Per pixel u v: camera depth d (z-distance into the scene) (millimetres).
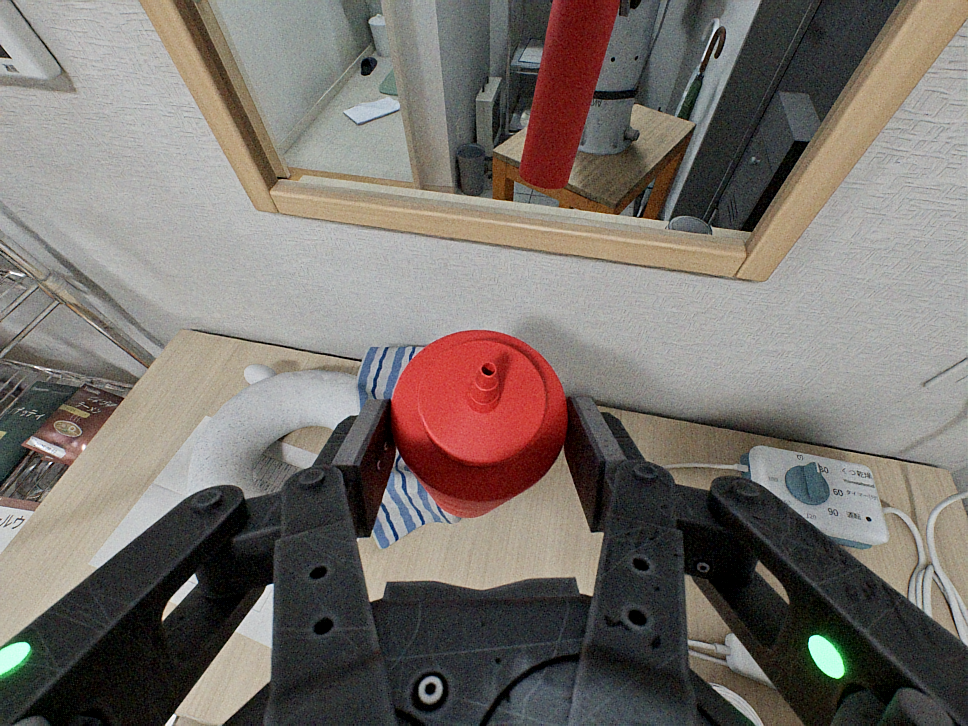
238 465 387
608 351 421
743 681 345
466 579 388
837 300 312
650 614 54
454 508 171
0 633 367
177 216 392
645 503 81
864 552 399
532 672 53
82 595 62
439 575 390
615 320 381
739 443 461
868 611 60
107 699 58
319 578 62
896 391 379
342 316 472
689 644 352
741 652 338
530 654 55
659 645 50
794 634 68
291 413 429
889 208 250
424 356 131
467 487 117
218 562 80
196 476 370
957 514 418
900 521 414
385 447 119
